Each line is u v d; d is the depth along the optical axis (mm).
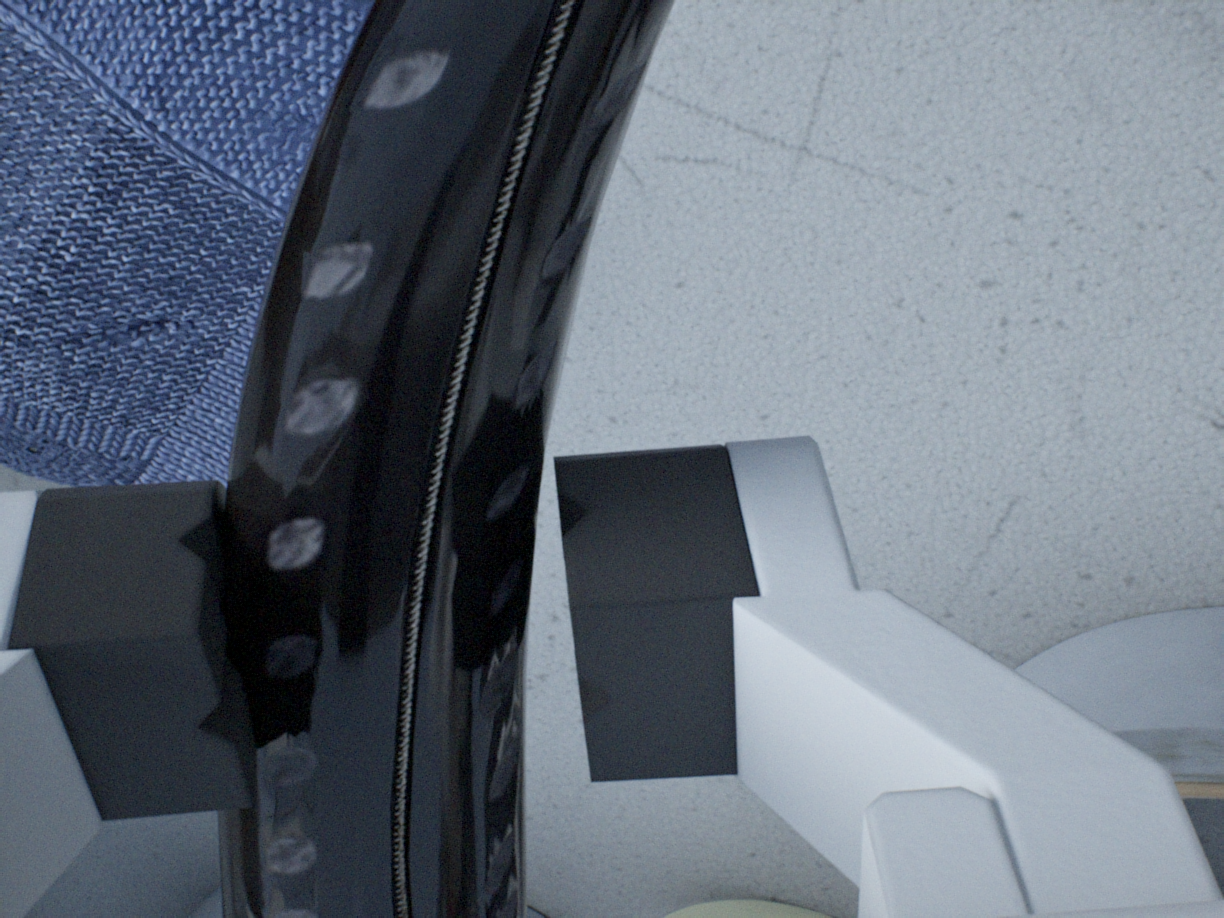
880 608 113
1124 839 98
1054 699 106
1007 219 346
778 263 363
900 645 110
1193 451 357
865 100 344
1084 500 368
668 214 365
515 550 123
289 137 360
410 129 104
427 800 131
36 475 422
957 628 389
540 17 101
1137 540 368
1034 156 340
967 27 332
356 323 110
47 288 380
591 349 384
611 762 125
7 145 367
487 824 136
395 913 137
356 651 122
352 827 131
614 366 384
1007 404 363
